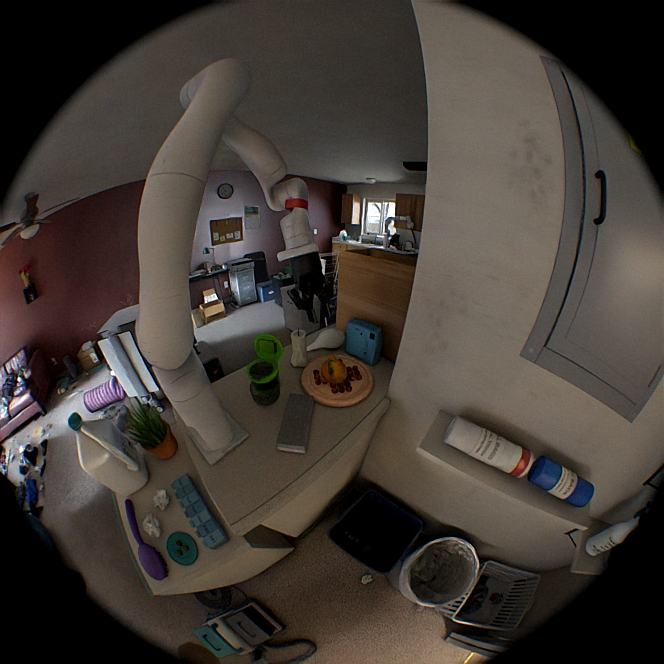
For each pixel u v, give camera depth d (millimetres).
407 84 510
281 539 600
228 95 113
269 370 536
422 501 609
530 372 255
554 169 102
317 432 443
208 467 328
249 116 919
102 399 1075
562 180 101
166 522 235
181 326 228
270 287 3417
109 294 1727
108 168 655
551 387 225
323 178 3607
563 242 147
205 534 236
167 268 187
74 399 1019
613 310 99
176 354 230
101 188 908
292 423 426
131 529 153
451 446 340
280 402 515
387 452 642
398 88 574
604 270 99
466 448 299
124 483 235
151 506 252
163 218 157
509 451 250
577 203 99
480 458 281
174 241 181
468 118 149
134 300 2107
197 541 226
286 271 4068
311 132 1396
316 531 787
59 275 885
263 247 3556
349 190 4304
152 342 196
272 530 622
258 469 348
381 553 614
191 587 136
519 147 125
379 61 342
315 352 715
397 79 481
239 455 369
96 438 187
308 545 708
